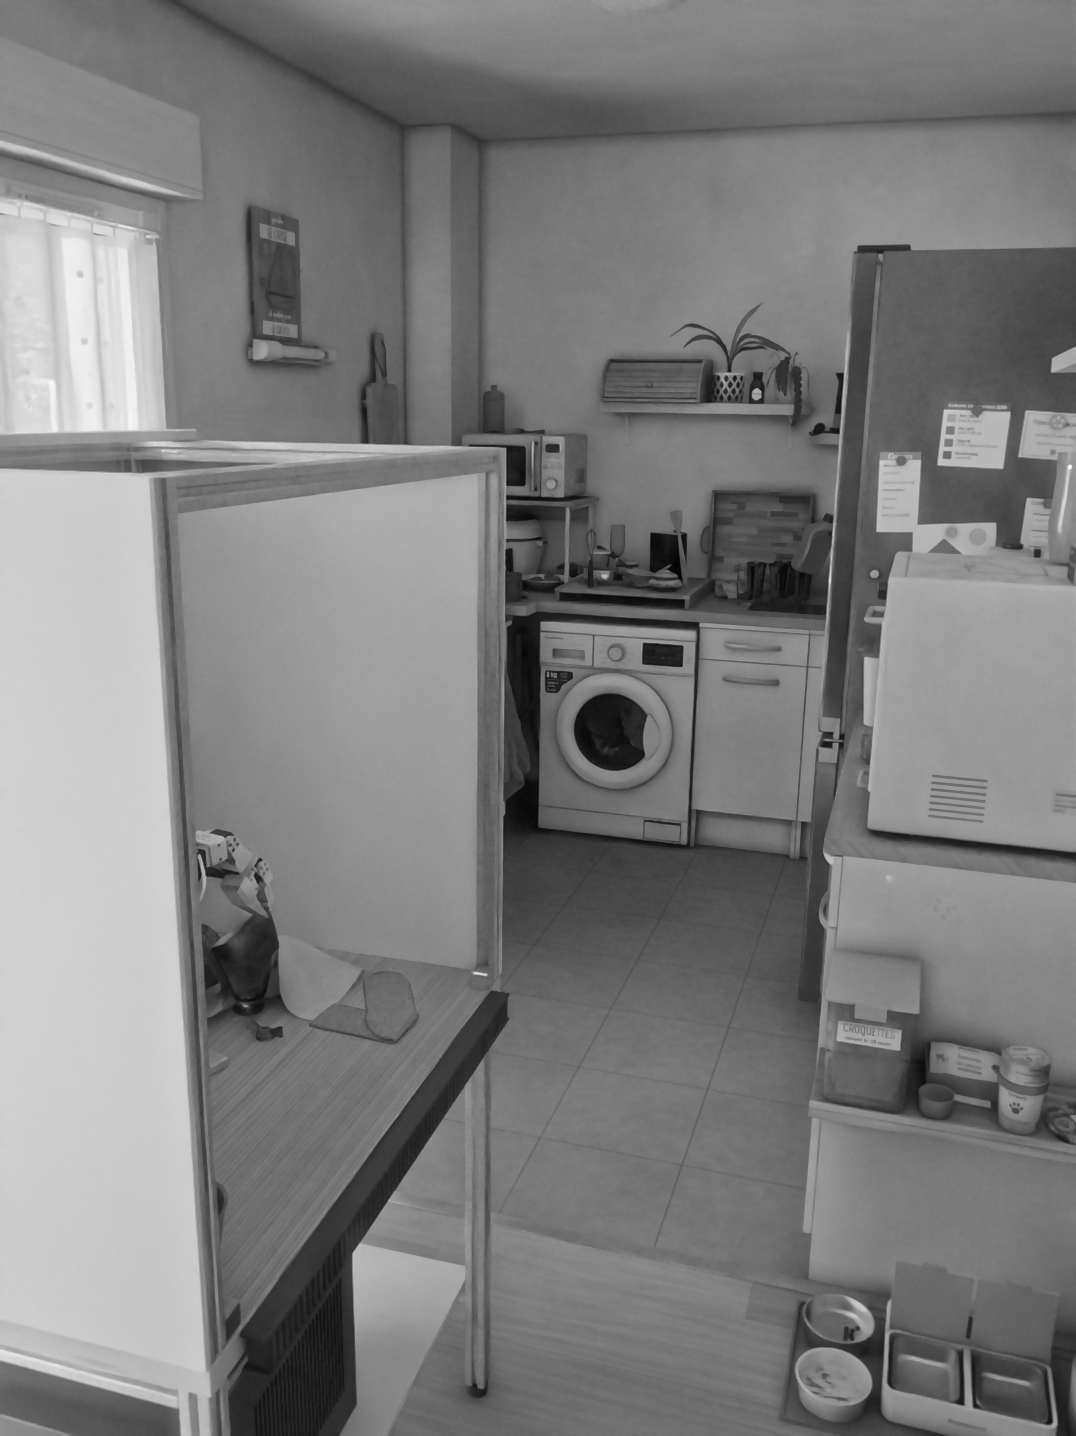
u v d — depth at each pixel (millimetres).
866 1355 2166
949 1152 2208
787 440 4821
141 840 990
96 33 2977
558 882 4321
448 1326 2222
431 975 1898
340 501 1795
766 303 4725
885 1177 2257
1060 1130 1963
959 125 4386
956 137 4398
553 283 4951
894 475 2952
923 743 2081
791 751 4476
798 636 4371
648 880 4353
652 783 4646
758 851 4657
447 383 4841
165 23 3229
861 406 2939
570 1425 2009
